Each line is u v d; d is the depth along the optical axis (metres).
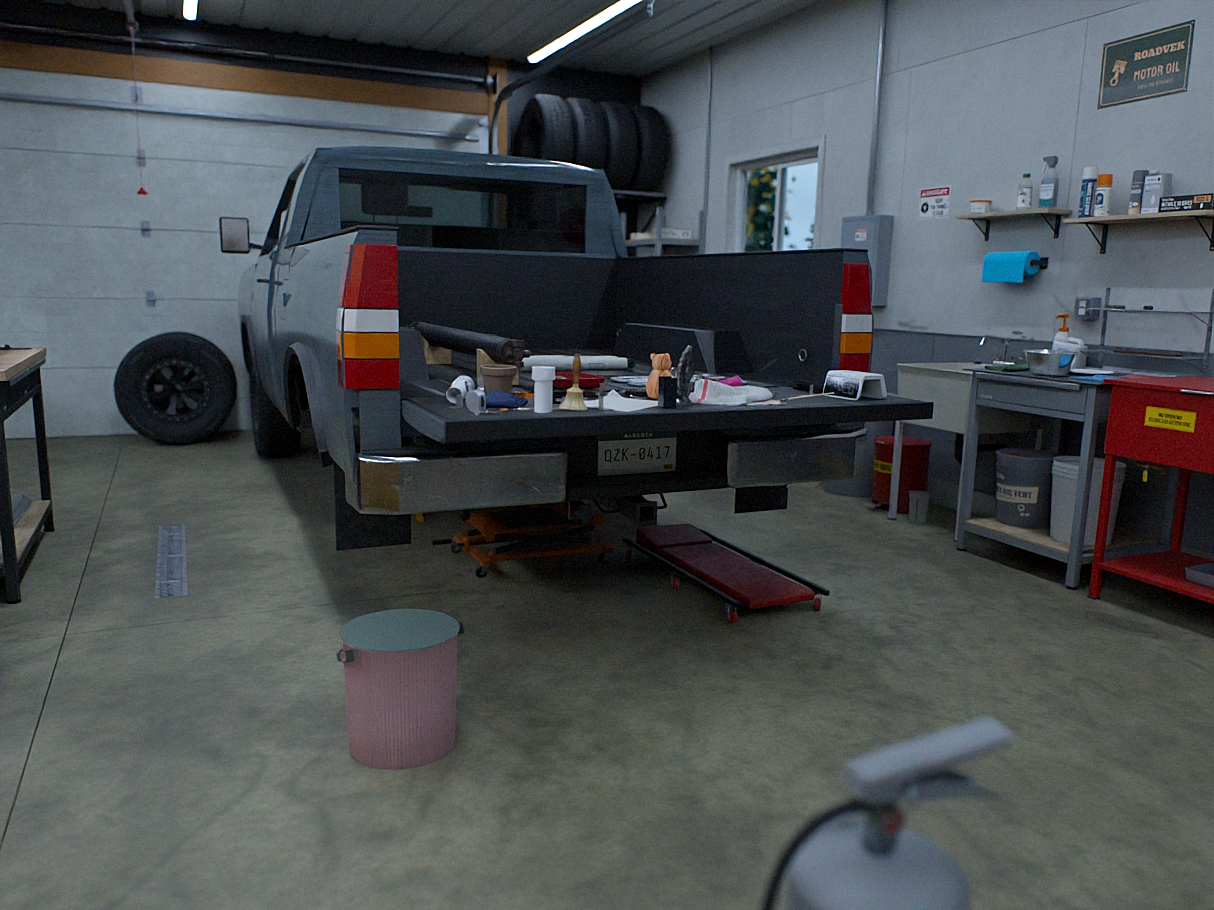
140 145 7.162
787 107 6.790
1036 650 3.362
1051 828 2.239
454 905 1.913
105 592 3.752
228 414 7.160
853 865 1.047
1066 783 2.448
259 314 5.398
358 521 3.363
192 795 2.297
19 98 6.755
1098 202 4.411
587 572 4.158
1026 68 4.897
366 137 7.829
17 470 6.033
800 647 3.340
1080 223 4.527
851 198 6.210
